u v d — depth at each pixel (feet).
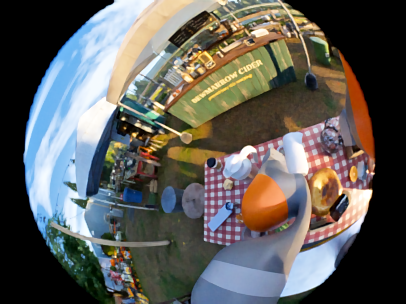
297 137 1.190
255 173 1.389
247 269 0.222
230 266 0.266
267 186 0.601
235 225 1.730
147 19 1.186
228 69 4.121
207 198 2.384
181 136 8.248
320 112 2.570
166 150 11.240
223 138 6.447
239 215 1.696
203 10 3.522
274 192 0.547
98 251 25.058
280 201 0.502
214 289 0.184
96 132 6.353
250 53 3.087
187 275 4.538
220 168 2.363
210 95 5.742
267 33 2.147
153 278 6.515
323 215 0.649
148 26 1.516
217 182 2.341
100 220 30.204
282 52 2.408
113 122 14.369
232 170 1.204
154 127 13.224
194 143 8.238
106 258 23.477
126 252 12.368
